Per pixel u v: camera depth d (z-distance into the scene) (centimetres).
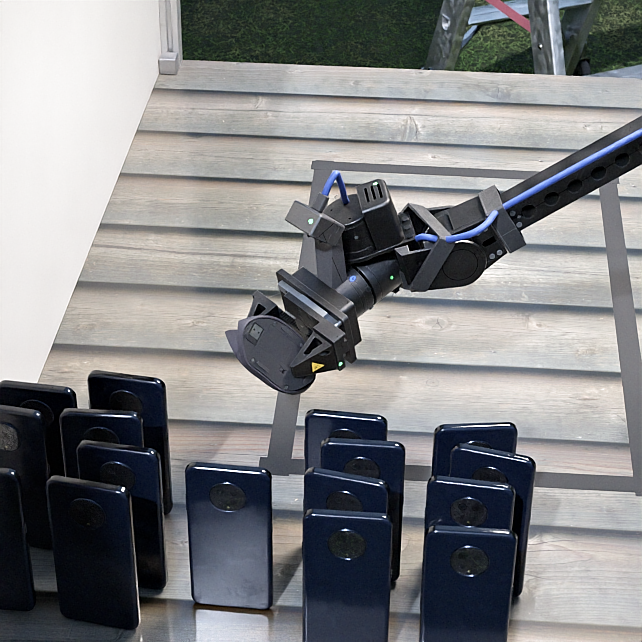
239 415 177.3
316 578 141.1
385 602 142.0
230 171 225.6
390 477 147.1
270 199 218.8
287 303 161.5
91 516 141.5
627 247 208.9
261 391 181.1
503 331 191.9
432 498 142.2
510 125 238.7
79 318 193.4
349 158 229.3
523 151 231.6
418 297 198.2
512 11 369.7
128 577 144.8
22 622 149.7
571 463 170.6
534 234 211.5
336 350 156.7
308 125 238.1
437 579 138.4
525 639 148.5
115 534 142.2
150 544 150.1
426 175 225.1
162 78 251.5
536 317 194.6
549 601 152.8
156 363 185.6
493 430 147.8
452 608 140.1
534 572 156.2
